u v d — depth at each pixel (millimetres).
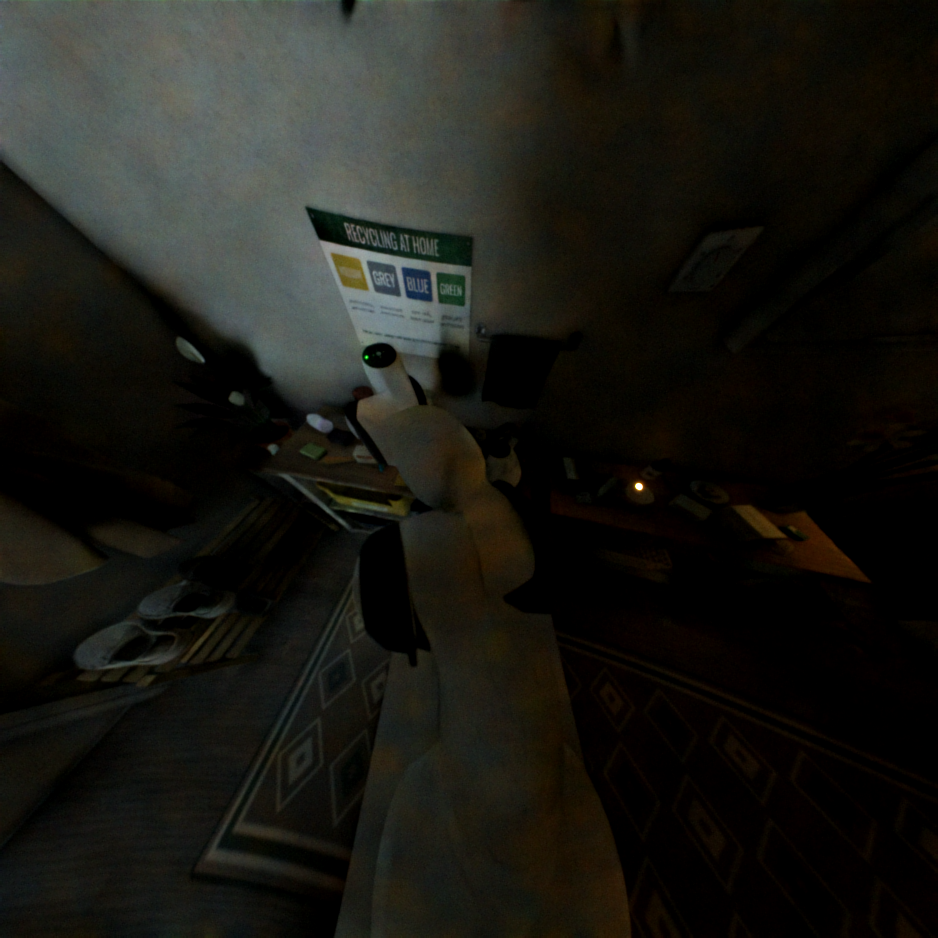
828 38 432
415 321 760
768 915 1001
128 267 881
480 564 206
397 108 505
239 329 953
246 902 970
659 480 1025
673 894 991
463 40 455
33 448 771
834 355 685
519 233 573
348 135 541
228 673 1238
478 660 181
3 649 871
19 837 1077
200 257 792
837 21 427
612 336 695
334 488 1220
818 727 1232
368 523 1451
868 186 508
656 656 1299
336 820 1020
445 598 193
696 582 1200
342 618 1331
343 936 484
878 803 1150
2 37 616
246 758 1105
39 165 747
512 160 511
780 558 859
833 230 540
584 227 552
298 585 1430
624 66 446
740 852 1046
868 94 457
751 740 1183
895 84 454
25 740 1017
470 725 168
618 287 615
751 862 1040
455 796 190
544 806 174
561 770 188
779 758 1169
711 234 529
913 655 1417
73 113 655
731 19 425
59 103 652
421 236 609
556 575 1483
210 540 1204
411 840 274
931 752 1246
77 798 1101
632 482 963
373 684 1190
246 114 567
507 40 448
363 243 647
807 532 917
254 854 1002
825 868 1060
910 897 1063
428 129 510
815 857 1067
